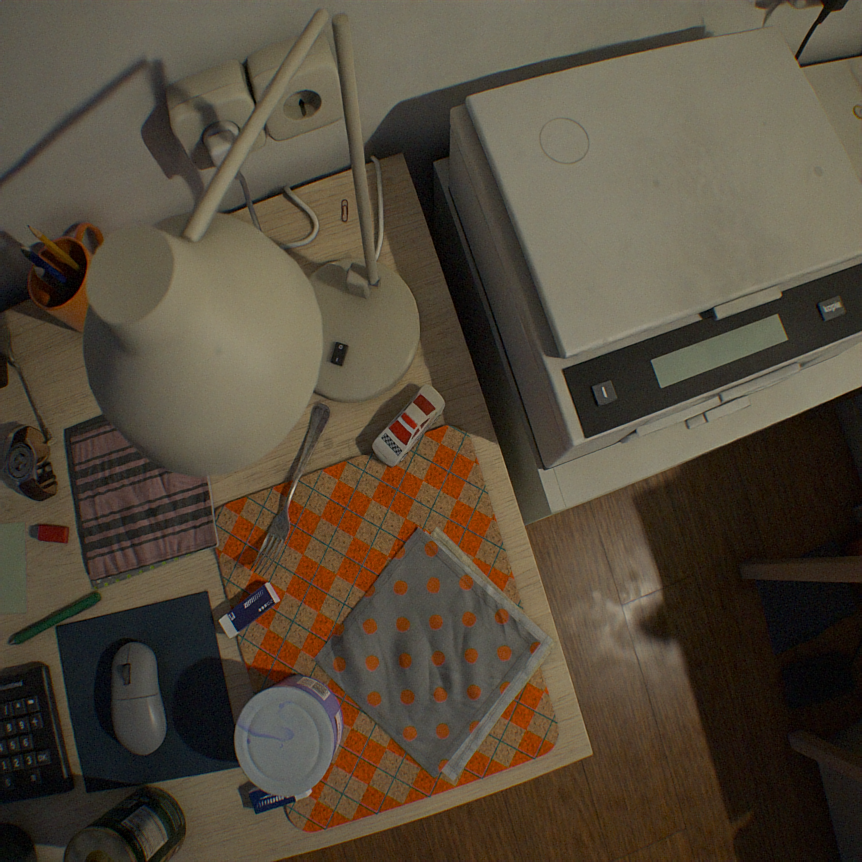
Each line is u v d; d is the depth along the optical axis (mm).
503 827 1260
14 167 542
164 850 541
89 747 615
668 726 1287
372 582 639
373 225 717
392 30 571
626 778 1269
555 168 575
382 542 647
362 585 639
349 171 732
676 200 566
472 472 657
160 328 256
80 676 630
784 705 1282
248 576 644
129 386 281
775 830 1229
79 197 623
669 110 585
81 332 691
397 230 715
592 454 701
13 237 633
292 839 597
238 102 535
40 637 641
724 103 586
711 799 1251
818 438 1392
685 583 1343
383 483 658
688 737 1280
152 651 623
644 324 544
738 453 1392
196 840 598
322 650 627
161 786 609
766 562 1228
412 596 632
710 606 1331
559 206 567
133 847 493
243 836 598
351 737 611
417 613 629
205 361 279
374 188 726
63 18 424
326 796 600
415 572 637
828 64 795
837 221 559
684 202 566
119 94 520
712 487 1380
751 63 596
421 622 627
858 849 1065
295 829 599
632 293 550
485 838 1256
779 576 1169
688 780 1262
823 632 1308
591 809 1260
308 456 663
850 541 1314
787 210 562
